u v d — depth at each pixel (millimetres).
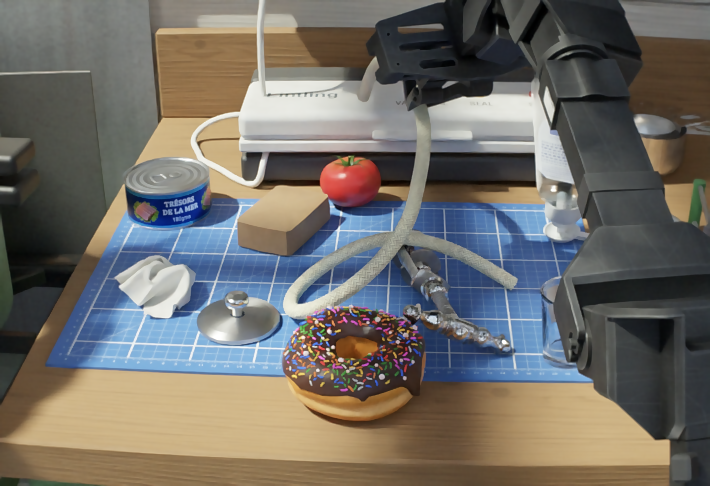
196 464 714
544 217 1012
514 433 725
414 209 820
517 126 1040
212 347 820
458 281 906
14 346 1099
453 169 1068
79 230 1286
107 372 794
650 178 551
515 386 774
